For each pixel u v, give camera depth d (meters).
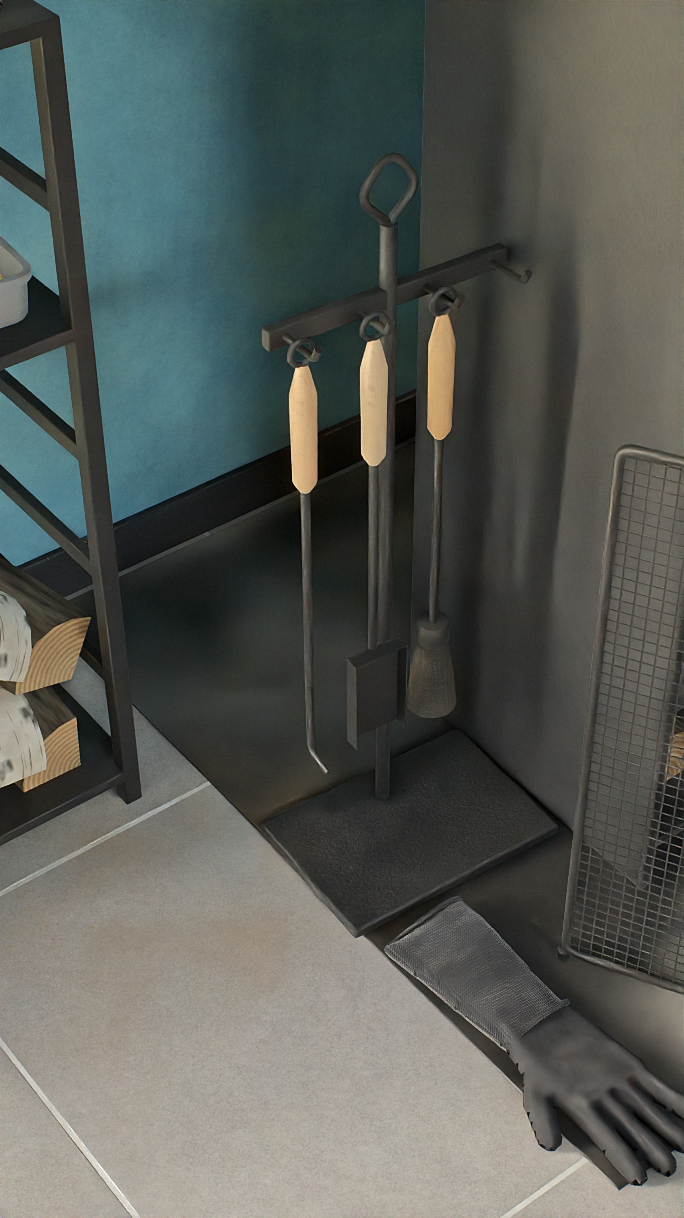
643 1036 1.811
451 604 2.021
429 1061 1.794
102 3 1.918
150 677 2.199
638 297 1.577
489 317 1.757
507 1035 1.785
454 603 2.016
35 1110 1.754
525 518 1.843
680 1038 1.809
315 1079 1.780
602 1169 1.700
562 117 1.562
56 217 1.593
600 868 1.783
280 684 2.189
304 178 2.213
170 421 2.284
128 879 1.969
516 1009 1.807
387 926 1.916
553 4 1.515
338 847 1.978
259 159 2.155
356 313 1.612
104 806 2.048
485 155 1.664
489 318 1.758
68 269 1.621
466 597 1.991
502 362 1.769
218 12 2.013
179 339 2.224
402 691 1.884
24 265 1.643
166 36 1.988
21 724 1.929
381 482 1.757
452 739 2.099
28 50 1.894
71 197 1.583
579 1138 1.725
